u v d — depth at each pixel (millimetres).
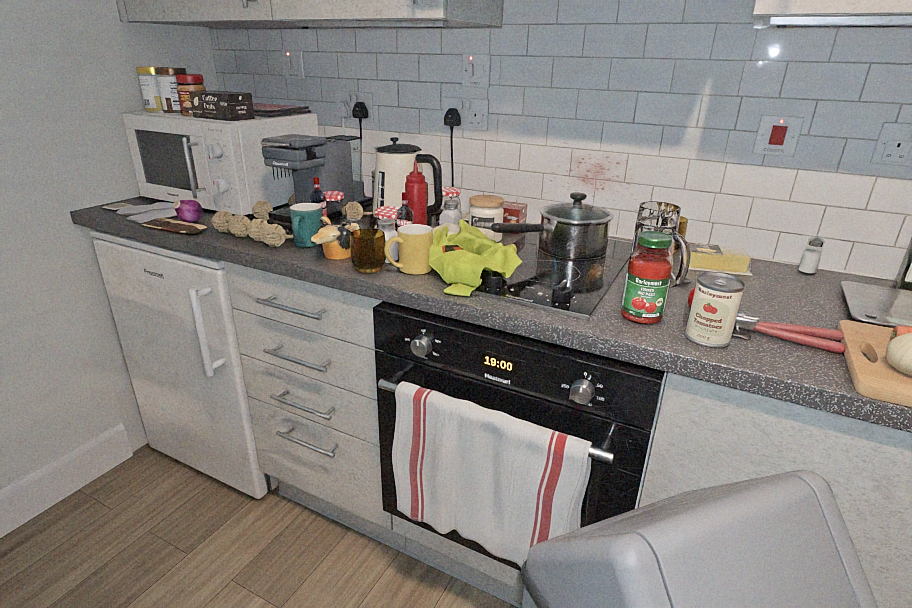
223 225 1424
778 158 1249
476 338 1055
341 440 1440
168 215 1569
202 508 1741
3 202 1465
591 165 1453
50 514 1707
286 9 1342
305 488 1605
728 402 910
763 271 1266
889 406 781
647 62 1302
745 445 924
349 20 1310
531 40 1407
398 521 1454
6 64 1407
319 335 1328
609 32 1316
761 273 1254
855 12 857
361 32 1625
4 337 1535
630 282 986
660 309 989
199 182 1587
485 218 1380
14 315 1545
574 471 980
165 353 1664
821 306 1090
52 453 1722
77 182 1619
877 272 1241
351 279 1182
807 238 1281
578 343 979
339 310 1263
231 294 1430
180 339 1596
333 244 1264
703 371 890
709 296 896
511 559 1151
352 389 1344
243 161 1517
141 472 1884
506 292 1108
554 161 1496
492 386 1080
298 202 1576
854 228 1231
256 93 1900
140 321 1663
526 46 1418
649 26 1273
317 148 1441
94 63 1592
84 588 1475
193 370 1625
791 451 891
